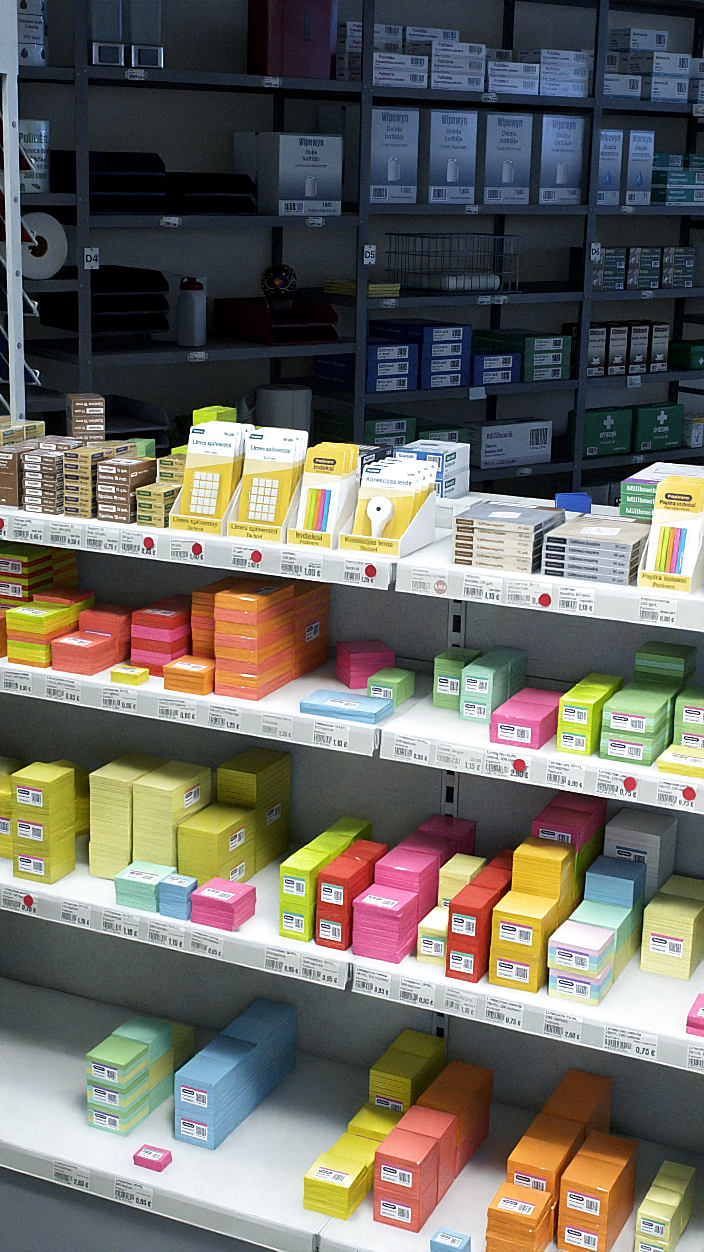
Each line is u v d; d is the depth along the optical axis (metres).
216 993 3.237
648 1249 2.590
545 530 2.559
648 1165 2.849
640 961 2.655
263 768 2.928
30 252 4.987
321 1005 3.144
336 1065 3.140
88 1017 3.293
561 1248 2.622
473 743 2.553
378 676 2.736
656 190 6.348
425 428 5.957
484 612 2.835
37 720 3.272
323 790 3.041
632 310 7.001
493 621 2.832
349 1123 2.840
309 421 5.669
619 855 2.712
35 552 2.983
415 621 2.891
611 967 2.555
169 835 2.834
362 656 2.792
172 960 3.263
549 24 6.425
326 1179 2.683
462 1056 3.042
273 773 2.957
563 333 6.347
